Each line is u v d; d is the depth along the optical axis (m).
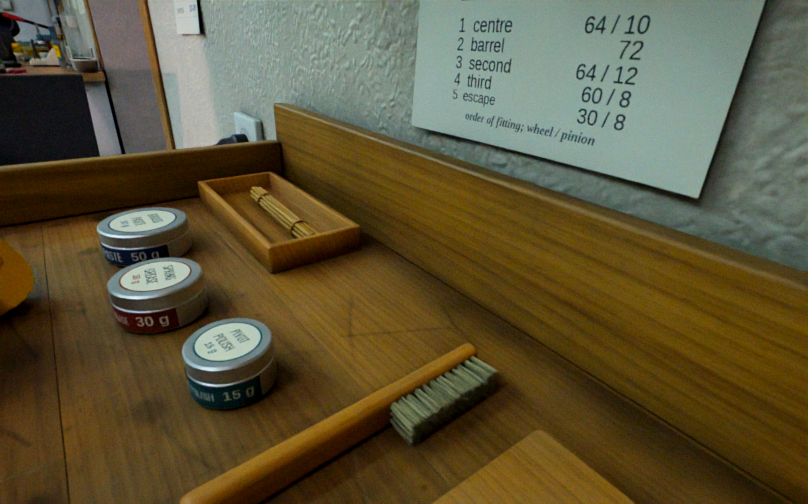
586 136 0.239
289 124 0.485
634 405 0.230
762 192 0.187
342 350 0.261
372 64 0.383
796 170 0.177
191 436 0.202
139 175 0.442
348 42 0.404
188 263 0.294
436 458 0.197
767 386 0.180
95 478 0.182
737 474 0.195
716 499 0.184
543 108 0.257
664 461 0.199
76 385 0.228
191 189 0.476
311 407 0.221
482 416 0.220
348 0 0.389
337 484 0.184
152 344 0.259
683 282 0.196
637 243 0.208
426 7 0.312
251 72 0.605
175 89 0.974
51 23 4.035
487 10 0.273
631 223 0.211
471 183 0.286
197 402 0.217
